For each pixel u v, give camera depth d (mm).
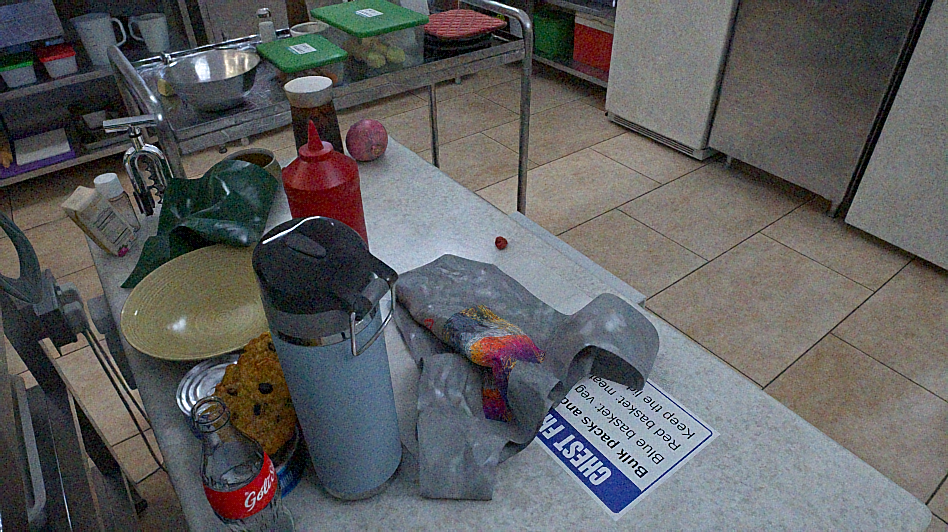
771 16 2178
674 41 2576
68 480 971
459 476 510
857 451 1513
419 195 933
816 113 2181
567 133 3044
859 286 2042
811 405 1637
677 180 2647
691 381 622
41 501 869
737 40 2326
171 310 704
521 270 776
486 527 499
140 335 642
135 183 849
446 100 3418
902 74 1981
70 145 2628
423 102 3400
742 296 2013
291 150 2950
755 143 2436
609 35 3119
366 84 1166
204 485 416
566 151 2884
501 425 571
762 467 538
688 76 2588
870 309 1947
